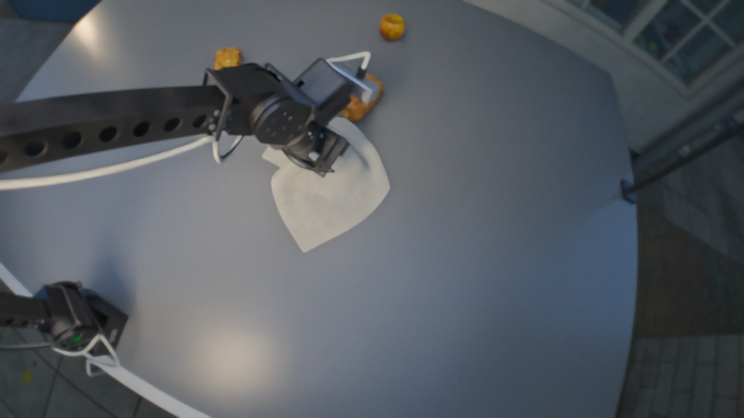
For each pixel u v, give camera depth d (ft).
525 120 2.212
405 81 2.327
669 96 2.646
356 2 2.740
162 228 1.846
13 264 1.684
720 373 1.315
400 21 2.349
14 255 1.712
